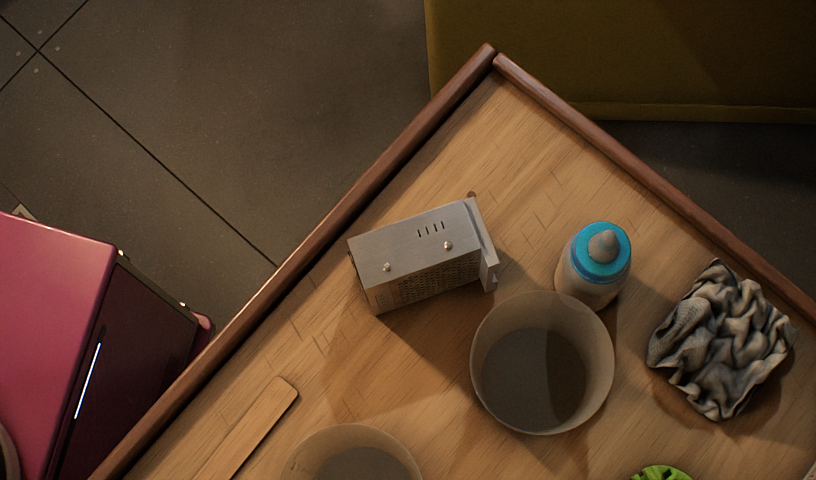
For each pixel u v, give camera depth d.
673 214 0.828
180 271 1.809
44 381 1.132
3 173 1.885
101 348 1.204
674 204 0.817
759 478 0.763
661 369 0.793
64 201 1.860
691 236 0.822
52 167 1.882
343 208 0.829
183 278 1.805
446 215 0.739
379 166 0.837
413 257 0.732
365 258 0.734
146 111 1.902
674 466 0.770
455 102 0.859
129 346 1.297
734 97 1.712
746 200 1.788
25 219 1.191
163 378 1.467
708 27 1.478
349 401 0.800
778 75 1.619
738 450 0.770
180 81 1.916
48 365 1.137
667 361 0.767
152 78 1.922
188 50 1.934
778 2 1.391
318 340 0.815
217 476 0.784
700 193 1.796
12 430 1.117
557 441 0.782
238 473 0.788
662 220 0.827
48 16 1.978
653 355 0.783
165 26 1.953
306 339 0.816
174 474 0.790
